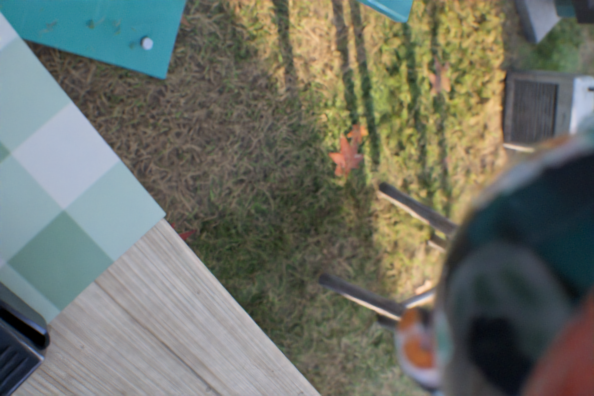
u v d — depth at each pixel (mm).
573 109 1262
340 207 1202
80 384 181
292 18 1015
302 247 1160
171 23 883
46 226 160
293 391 240
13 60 141
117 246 175
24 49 142
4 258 155
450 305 52
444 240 1360
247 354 219
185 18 900
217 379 214
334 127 1140
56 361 174
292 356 1257
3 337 141
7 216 152
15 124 147
